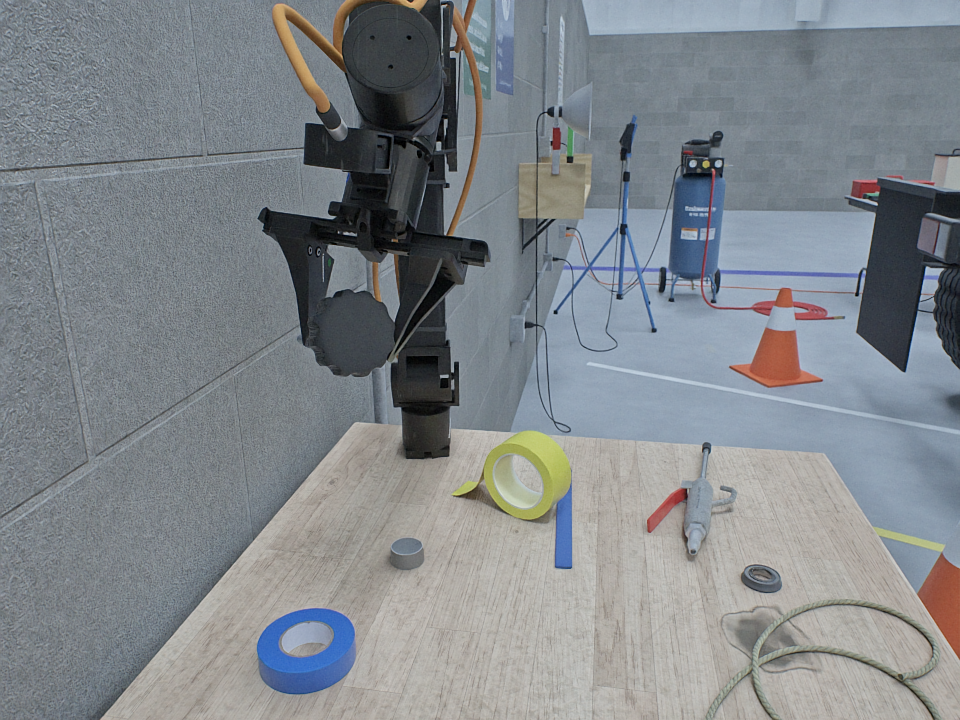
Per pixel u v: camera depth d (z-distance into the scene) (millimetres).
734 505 765
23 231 447
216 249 670
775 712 490
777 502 770
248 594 624
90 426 514
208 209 653
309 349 897
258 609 604
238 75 694
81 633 516
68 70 477
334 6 922
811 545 691
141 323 566
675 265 5275
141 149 555
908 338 2938
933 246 2485
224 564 714
